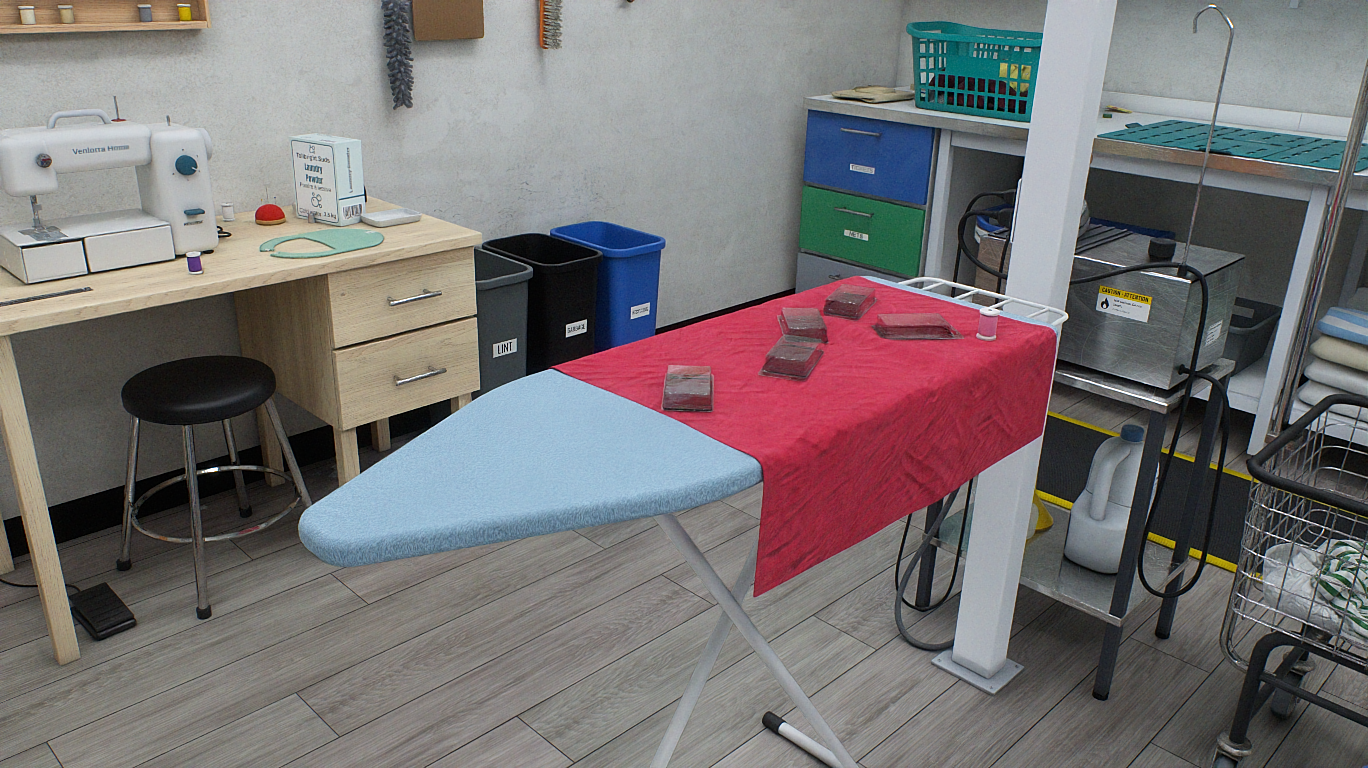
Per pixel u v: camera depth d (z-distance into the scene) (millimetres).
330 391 2490
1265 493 1911
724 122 3897
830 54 4214
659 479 1121
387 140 2962
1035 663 2288
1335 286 3577
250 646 2271
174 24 2446
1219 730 2102
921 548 2355
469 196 3206
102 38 2394
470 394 2771
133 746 1981
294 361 2593
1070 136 1807
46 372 2509
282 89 2714
